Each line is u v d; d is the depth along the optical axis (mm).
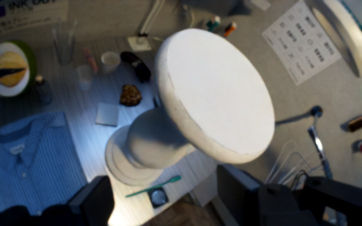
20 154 247
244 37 758
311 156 652
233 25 658
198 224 1245
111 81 474
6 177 197
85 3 357
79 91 406
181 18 658
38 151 269
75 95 395
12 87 260
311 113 613
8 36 255
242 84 173
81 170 323
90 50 475
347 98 471
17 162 235
